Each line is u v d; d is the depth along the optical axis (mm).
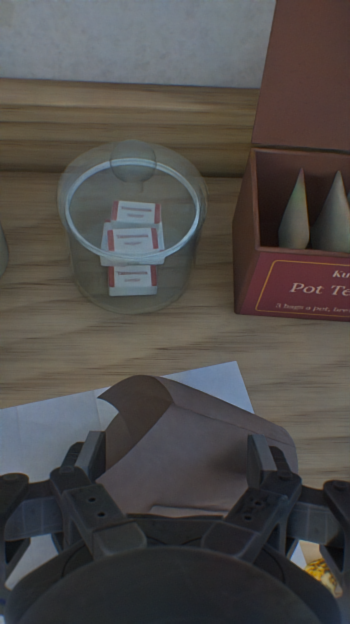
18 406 308
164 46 351
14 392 312
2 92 356
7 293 346
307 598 133
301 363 335
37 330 334
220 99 368
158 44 350
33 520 185
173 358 331
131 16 334
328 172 344
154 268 345
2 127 370
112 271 341
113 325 340
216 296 356
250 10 333
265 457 210
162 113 364
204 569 102
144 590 96
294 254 293
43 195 391
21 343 329
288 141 329
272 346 340
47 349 328
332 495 180
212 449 234
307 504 184
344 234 317
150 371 325
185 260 370
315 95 311
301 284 317
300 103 314
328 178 348
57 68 362
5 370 319
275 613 98
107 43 348
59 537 187
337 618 131
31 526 186
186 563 103
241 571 105
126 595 96
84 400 312
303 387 327
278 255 294
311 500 186
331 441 310
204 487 228
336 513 174
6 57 354
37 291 349
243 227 336
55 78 369
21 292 348
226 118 369
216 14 334
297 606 105
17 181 396
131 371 324
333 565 176
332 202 335
